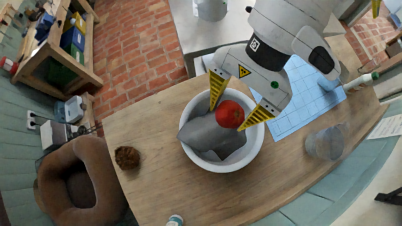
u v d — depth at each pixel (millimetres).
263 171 472
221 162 455
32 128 685
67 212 455
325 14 107
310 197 351
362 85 438
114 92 1400
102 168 485
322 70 137
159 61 1482
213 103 303
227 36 638
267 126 503
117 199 488
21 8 464
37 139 737
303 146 492
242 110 318
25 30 561
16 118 541
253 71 206
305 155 486
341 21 1811
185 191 452
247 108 460
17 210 303
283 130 499
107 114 1351
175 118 499
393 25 2263
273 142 493
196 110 479
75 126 1105
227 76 242
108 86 1412
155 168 463
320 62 134
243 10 681
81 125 1103
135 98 1396
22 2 447
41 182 425
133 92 1406
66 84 1143
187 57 640
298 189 404
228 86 527
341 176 344
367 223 144
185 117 425
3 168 317
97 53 1499
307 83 541
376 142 348
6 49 405
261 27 142
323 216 245
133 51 1504
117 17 1626
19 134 547
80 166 626
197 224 429
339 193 282
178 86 521
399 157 204
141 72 1452
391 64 932
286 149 489
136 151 457
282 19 123
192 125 417
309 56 137
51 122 967
